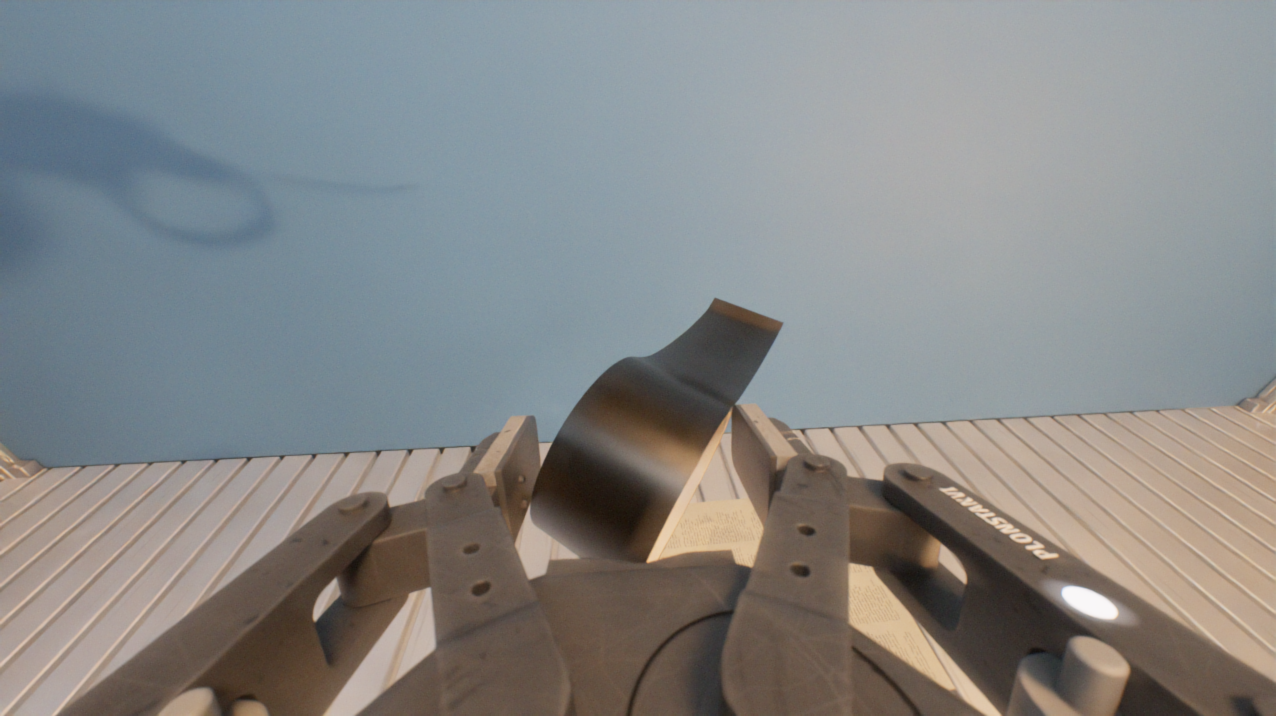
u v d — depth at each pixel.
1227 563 0.458
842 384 0.600
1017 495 0.540
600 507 0.115
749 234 0.471
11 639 0.402
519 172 0.420
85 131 0.377
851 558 0.089
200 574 0.456
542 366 0.549
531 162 0.416
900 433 0.633
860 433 0.634
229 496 0.543
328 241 0.444
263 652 0.059
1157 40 0.394
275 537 0.493
